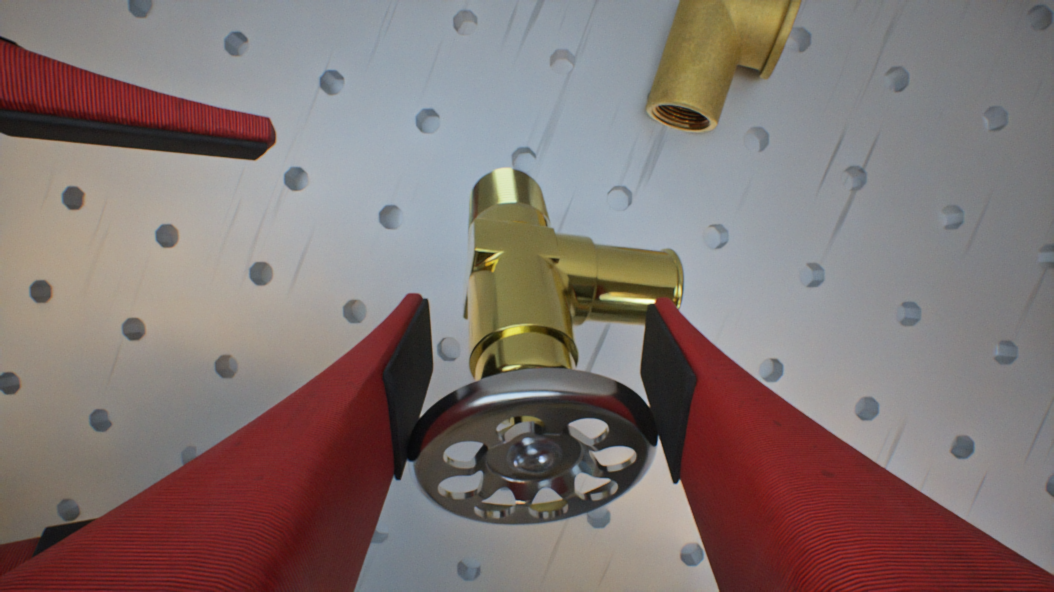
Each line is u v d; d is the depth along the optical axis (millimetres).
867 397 279
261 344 278
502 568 281
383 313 276
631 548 279
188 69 272
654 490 277
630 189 270
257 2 269
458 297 274
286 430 60
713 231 282
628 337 273
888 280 269
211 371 279
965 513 274
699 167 268
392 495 280
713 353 80
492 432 80
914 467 273
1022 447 271
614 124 268
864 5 263
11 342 281
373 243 274
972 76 263
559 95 268
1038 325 268
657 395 94
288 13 269
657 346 95
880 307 270
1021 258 267
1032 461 272
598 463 92
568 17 266
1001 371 270
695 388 76
